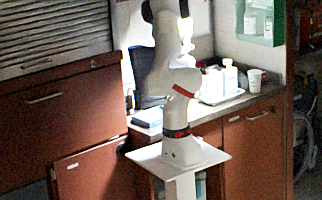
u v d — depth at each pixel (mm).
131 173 3085
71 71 2679
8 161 2567
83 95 2758
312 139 4382
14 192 2665
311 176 4534
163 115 2664
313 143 4396
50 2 2544
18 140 2577
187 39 3105
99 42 2778
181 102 2629
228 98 3292
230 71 3307
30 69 2556
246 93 3412
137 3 3360
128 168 3062
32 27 2517
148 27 3460
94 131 2855
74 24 2664
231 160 3388
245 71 3704
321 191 4327
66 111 2715
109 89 2853
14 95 2507
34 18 2511
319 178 4504
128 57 3417
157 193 3154
